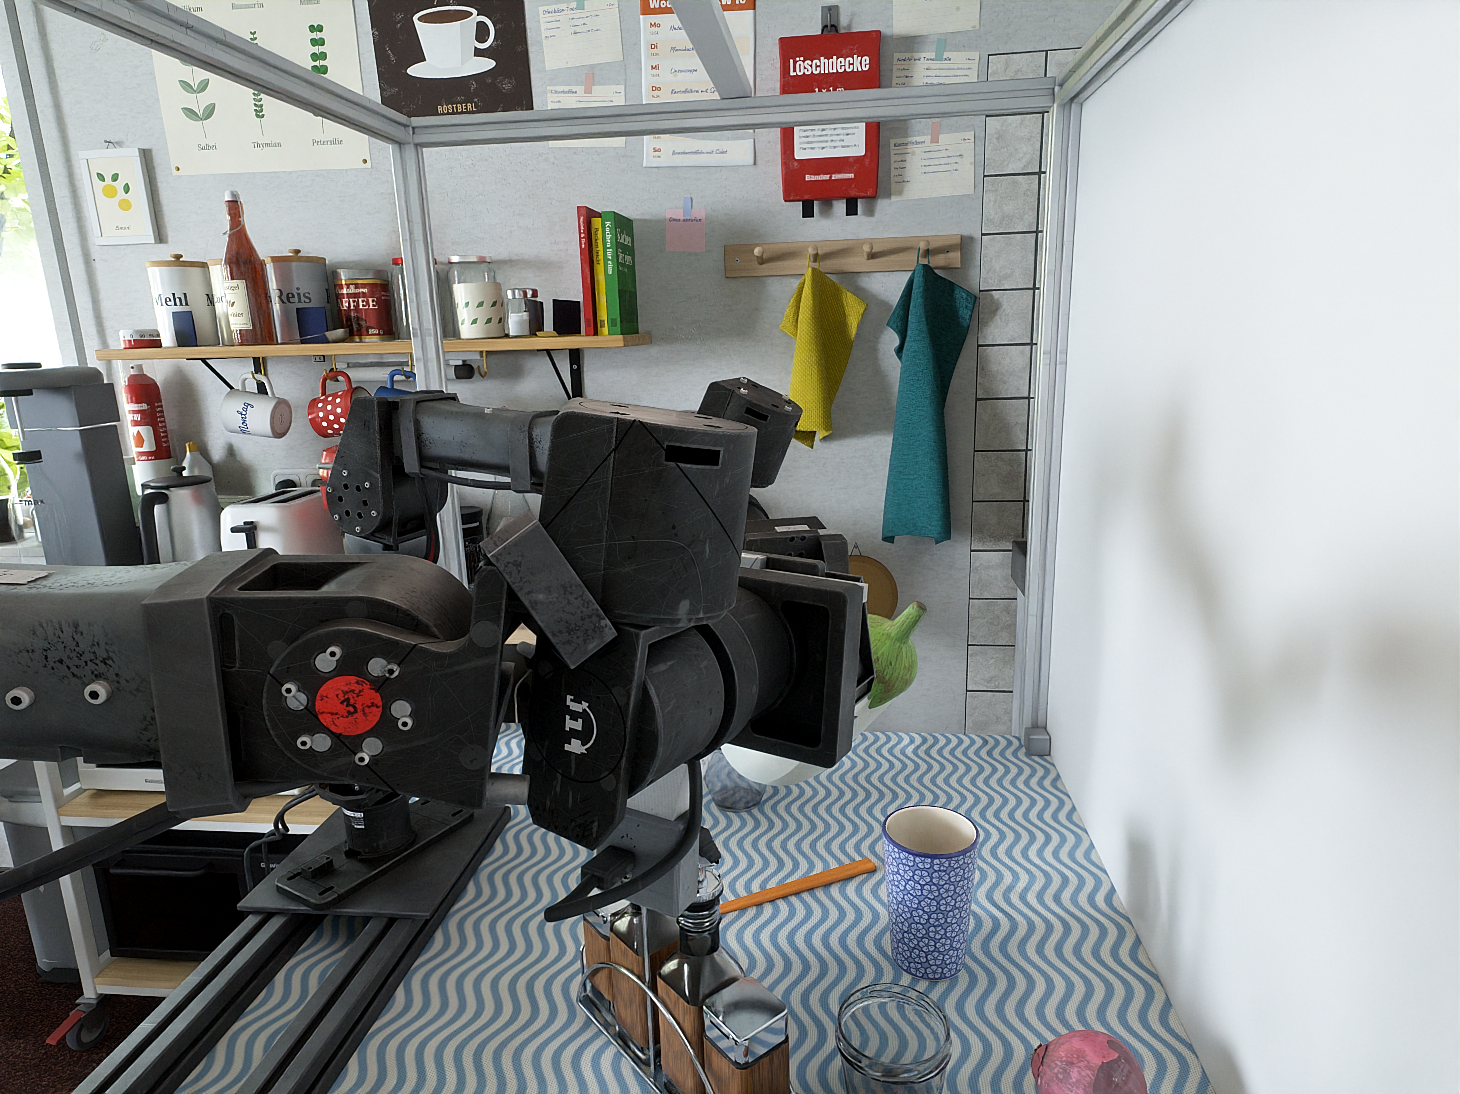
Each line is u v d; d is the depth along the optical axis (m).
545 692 0.287
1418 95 0.431
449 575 0.309
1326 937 0.512
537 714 0.290
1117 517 0.889
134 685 0.258
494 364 1.844
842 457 1.800
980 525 1.797
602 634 0.266
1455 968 0.406
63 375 1.580
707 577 0.274
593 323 1.625
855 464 1.800
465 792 0.267
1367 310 0.470
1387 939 0.456
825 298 1.716
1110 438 0.912
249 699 0.263
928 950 0.772
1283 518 0.558
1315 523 0.521
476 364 1.848
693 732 0.294
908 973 0.789
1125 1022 0.733
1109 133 0.919
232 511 1.594
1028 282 1.682
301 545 1.617
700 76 1.668
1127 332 0.859
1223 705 0.645
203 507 1.676
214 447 1.964
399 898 0.845
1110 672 0.913
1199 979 0.692
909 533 1.713
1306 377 0.531
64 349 1.953
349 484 0.771
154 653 0.253
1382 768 0.458
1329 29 0.509
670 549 0.266
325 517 1.692
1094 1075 0.598
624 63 1.680
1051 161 1.040
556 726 0.287
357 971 0.769
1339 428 0.496
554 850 0.997
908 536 1.820
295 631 0.260
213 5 1.747
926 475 1.683
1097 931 0.840
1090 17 1.571
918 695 1.896
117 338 1.932
